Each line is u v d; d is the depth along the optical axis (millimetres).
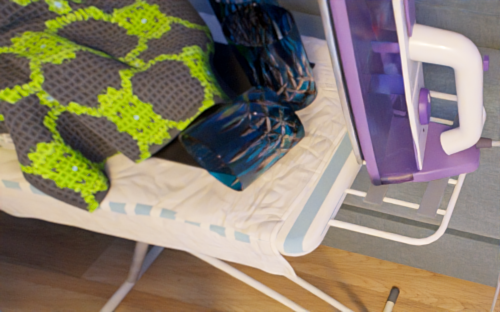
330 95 670
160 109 549
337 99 665
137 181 588
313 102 662
